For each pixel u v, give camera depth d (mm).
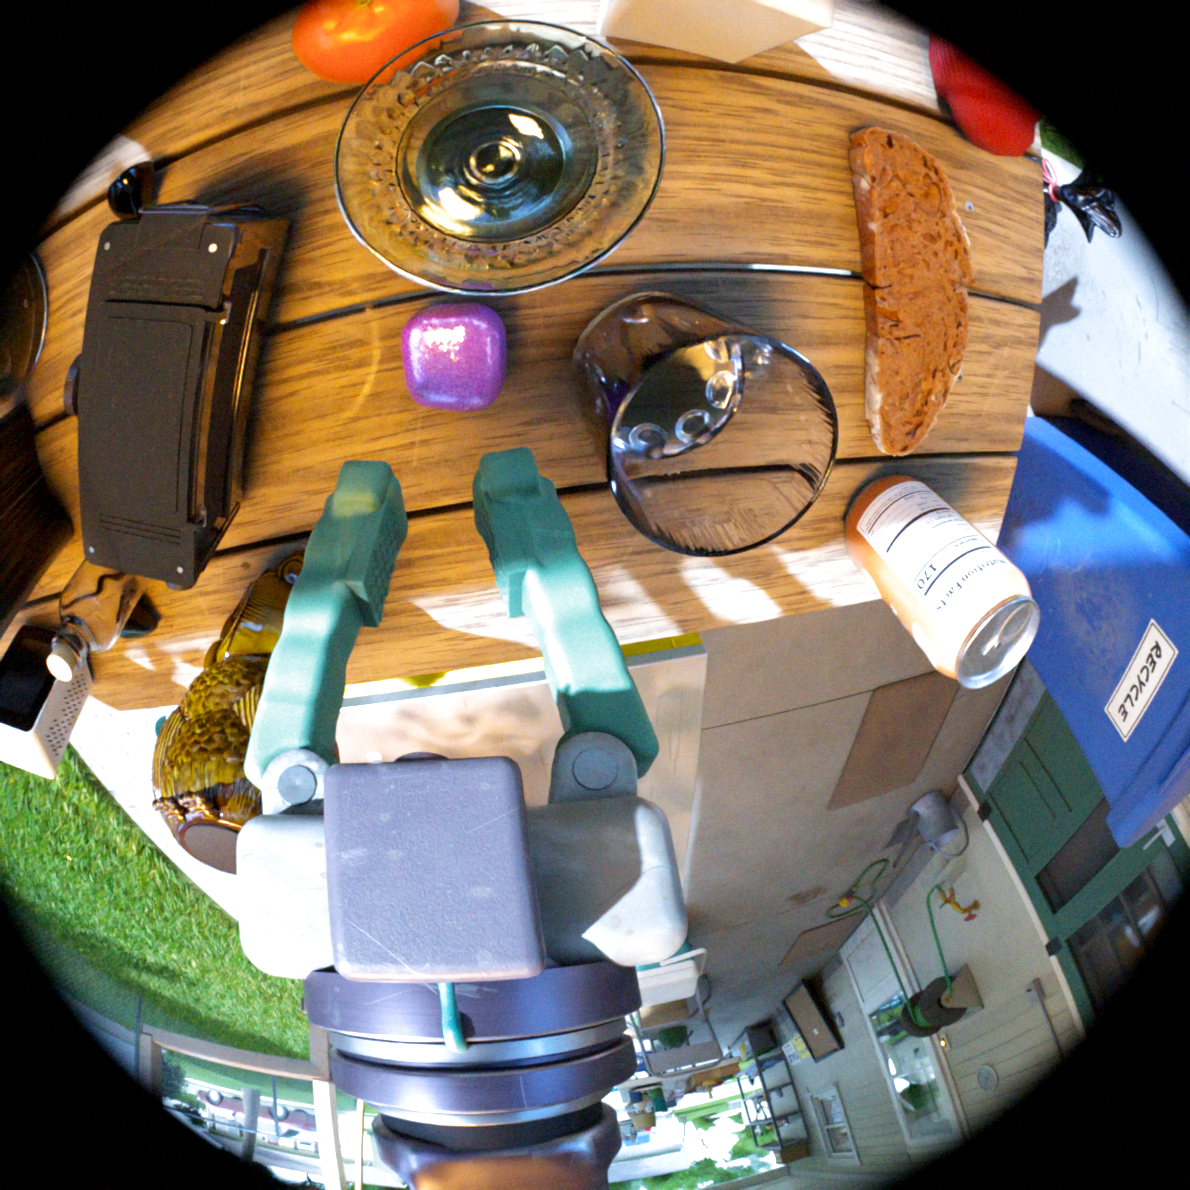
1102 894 1325
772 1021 5354
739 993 4044
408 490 280
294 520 277
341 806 84
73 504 237
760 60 172
